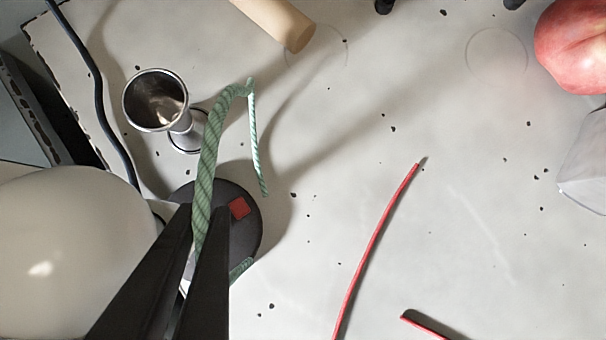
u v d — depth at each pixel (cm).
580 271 32.8
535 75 35.5
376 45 35.6
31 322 9.6
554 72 32.5
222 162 33.5
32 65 40.7
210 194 11.2
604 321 32.2
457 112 34.8
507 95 35.2
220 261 9.9
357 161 33.8
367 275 32.3
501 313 32.1
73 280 9.7
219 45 35.2
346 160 33.8
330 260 32.4
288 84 34.8
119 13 35.5
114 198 11.4
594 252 33.1
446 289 32.3
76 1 35.6
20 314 9.4
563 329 32.0
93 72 33.7
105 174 12.2
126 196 11.9
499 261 32.8
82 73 34.5
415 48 35.7
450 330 31.8
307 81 34.9
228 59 35.0
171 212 18.0
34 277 9.3
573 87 31.6
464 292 32.3
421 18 36.2
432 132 34.4
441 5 36.4
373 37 35.7
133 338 7.9
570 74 30.7
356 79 35.0
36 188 10.2
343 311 31.3
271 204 33.0
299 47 34.2
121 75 34.5
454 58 35.6
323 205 33.1
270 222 32.8
